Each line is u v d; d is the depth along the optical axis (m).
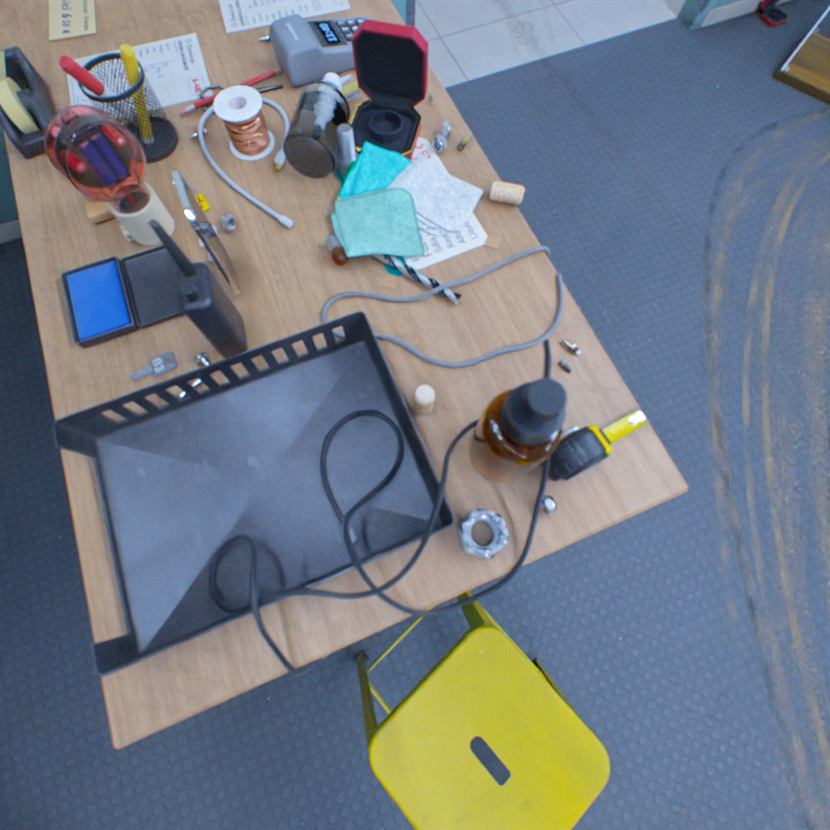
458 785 0.638
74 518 0.492
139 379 0.543
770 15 2.096
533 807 0.630
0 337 1.587
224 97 0.606
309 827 1.147
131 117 0.586
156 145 0.631
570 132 1.891
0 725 1.217
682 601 1.316
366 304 0.576
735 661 1.266
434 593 0.468
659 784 1.176
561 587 1.328
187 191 0.462
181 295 0.448
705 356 1.564
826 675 1.255
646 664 1.264
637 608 1.310
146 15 0.750
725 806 1.161
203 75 0.704
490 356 0.548
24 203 0.627
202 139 0.650
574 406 0.533
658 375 1.542
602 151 1.858
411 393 0.538
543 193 1.789
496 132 1.891
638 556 1.355
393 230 0.600
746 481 1.427
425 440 0.519
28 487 1.420
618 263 1.685
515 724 0.662
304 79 0.687
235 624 0.458
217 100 0.604
